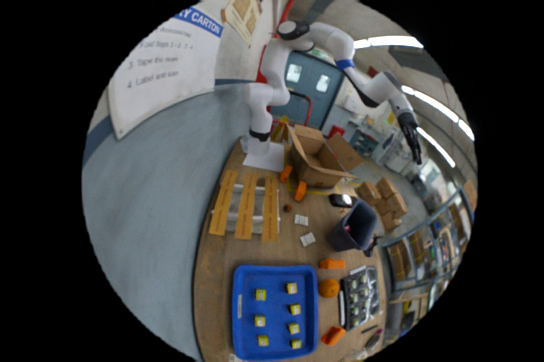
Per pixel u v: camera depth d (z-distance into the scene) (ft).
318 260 1.107
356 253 1.220
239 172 1.739
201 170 1.071
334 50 0.627
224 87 1.039
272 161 2.106
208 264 0.818
